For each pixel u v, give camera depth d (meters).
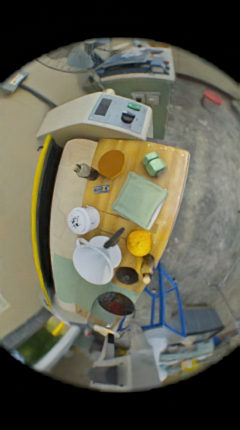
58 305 0.485
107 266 0.255
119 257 0.276
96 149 0.299
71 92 0.304
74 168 0.215
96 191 0.312
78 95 0.362
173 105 0.828
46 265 0.464
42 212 0.384
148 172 0.264
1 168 0.220
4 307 0.183
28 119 0.220
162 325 0.336
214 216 0.923
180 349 0.708
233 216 0.816
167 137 0.974
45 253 0.451
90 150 0.294
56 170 0.400
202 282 1.018
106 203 0.310
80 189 0.321
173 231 1.106
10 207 0.325
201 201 0.963
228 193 0.816
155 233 0.278
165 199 0.260
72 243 0.360
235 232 0.814
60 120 0.225
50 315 0.560
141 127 0.233
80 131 0.255
